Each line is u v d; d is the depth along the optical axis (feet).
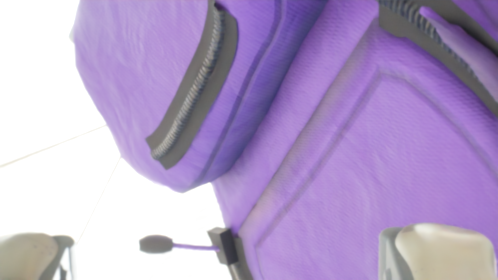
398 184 1.414
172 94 1.647
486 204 1.298
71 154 8.719
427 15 1.265
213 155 1.697
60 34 2.076
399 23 1.320
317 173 1.600
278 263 1.759
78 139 8.552
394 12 1.317
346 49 1.432
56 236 0.468
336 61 1.462
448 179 1.328
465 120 1.280
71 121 8.200
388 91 1.386
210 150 1.684
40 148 8.286
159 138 1.732
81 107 8.095
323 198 1.616
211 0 1.456
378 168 1.460
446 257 0.436
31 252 0.444
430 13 1.263
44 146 8.297
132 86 1.746
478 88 1.250
